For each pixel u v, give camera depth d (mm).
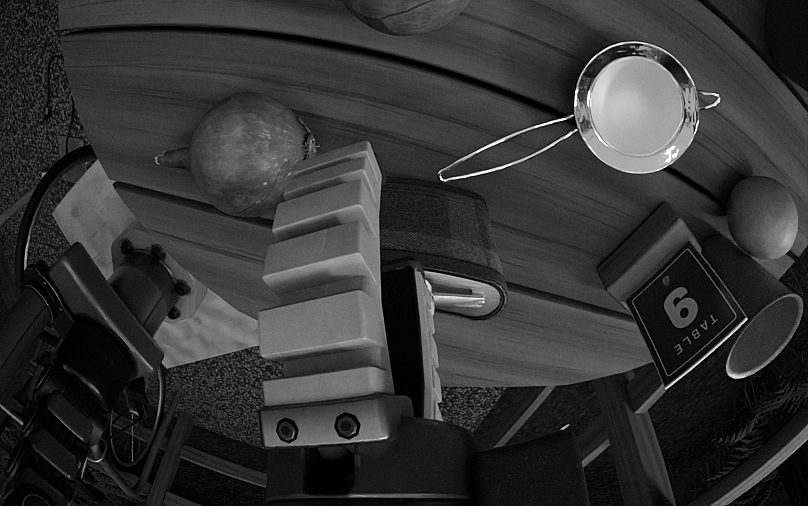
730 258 231
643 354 347
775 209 186
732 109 203
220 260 300
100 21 178
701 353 187
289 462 68
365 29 202
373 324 76
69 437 246
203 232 286
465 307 186
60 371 272
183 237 289
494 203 264
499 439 1523
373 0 141
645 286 257
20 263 657
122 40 191
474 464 72
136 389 1360
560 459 66
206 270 307
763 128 205
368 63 214
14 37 771
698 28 174
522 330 329
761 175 228
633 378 870
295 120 201
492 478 68
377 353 77
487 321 325
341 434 64
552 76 212
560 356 348
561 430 71
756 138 211
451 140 241
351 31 203
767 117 198
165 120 232
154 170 254
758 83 185
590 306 320
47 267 306
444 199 240
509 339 336
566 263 289
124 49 196
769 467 383
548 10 188
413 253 186
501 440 1517
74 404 273
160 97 221
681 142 193
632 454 739
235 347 608
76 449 247
